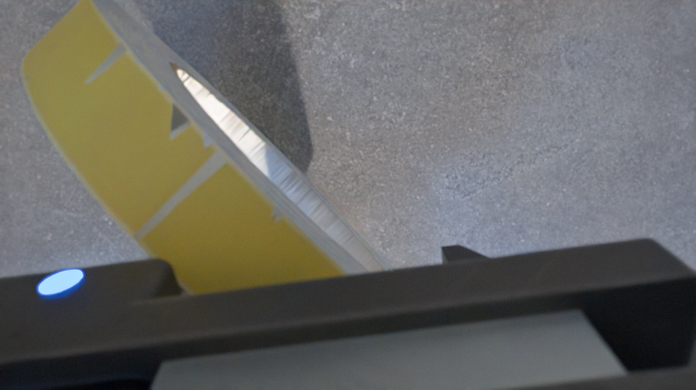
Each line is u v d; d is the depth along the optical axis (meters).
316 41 0.180
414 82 0.186
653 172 0.205
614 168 0.202
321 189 0.188
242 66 0.178
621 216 0.206
